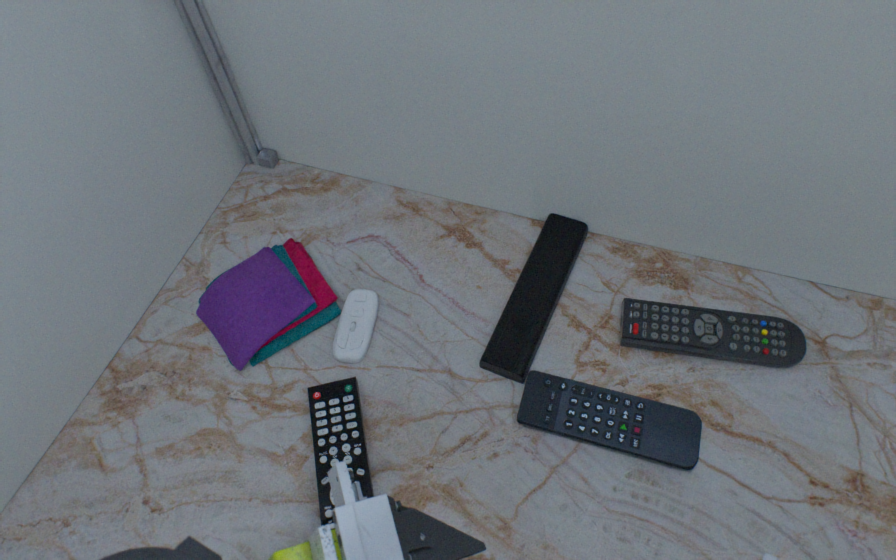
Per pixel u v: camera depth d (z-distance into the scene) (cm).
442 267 83.9
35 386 71.1
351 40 73.9
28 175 64.3
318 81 80.6
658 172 73.9
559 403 71.3
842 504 66.7
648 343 74.7
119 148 73.4
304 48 77.2
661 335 74.7
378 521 39.8
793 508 66.7
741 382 73.6
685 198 75.6
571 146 75.1
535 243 82.7
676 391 73.4
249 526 69.0
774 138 66.0
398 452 71.8
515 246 84.9
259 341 77.2
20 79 61.5
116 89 71.3
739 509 66.9
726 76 62.5
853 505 66.6
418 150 84.1
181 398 76.9
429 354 77.7
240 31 78.7
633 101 67.8
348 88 79.8
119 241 76.5
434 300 81.5
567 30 64.1
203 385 77.6
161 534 69.3
